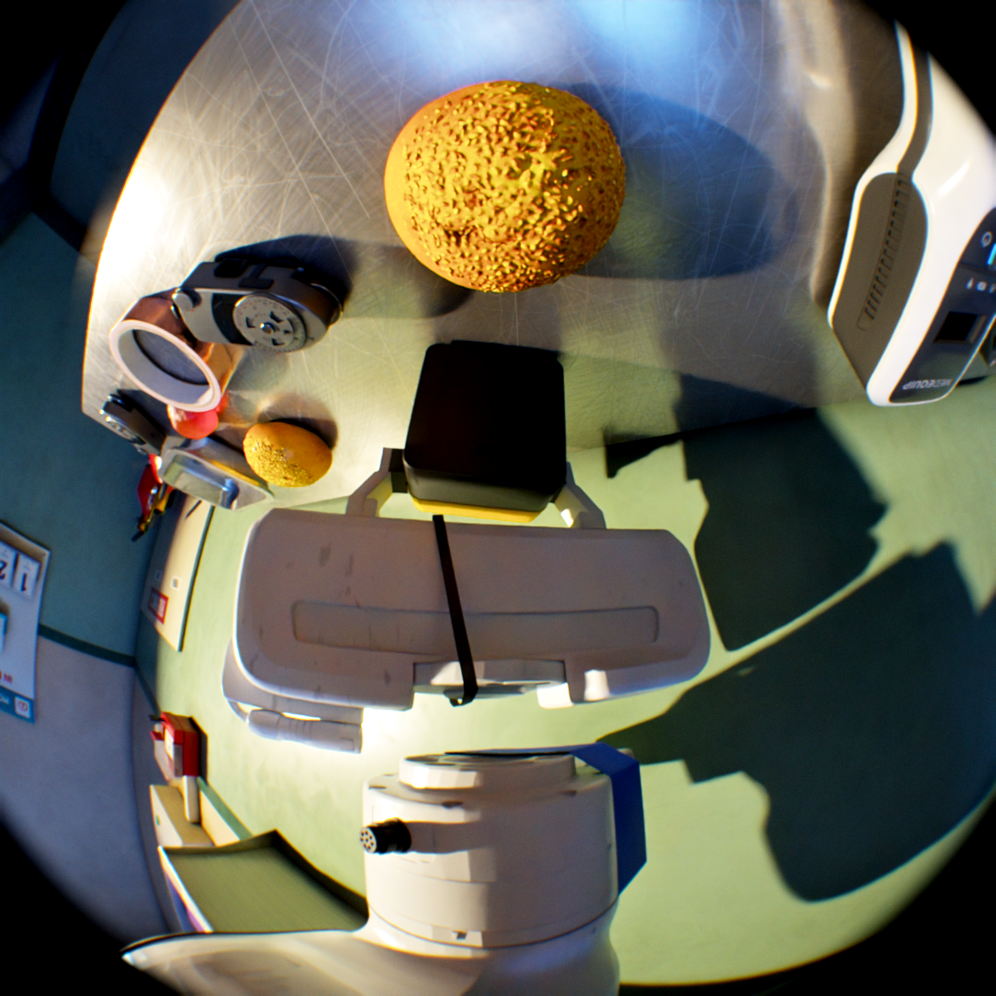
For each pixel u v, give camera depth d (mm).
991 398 79
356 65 59
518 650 120
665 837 121
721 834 106
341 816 215
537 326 159
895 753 67
